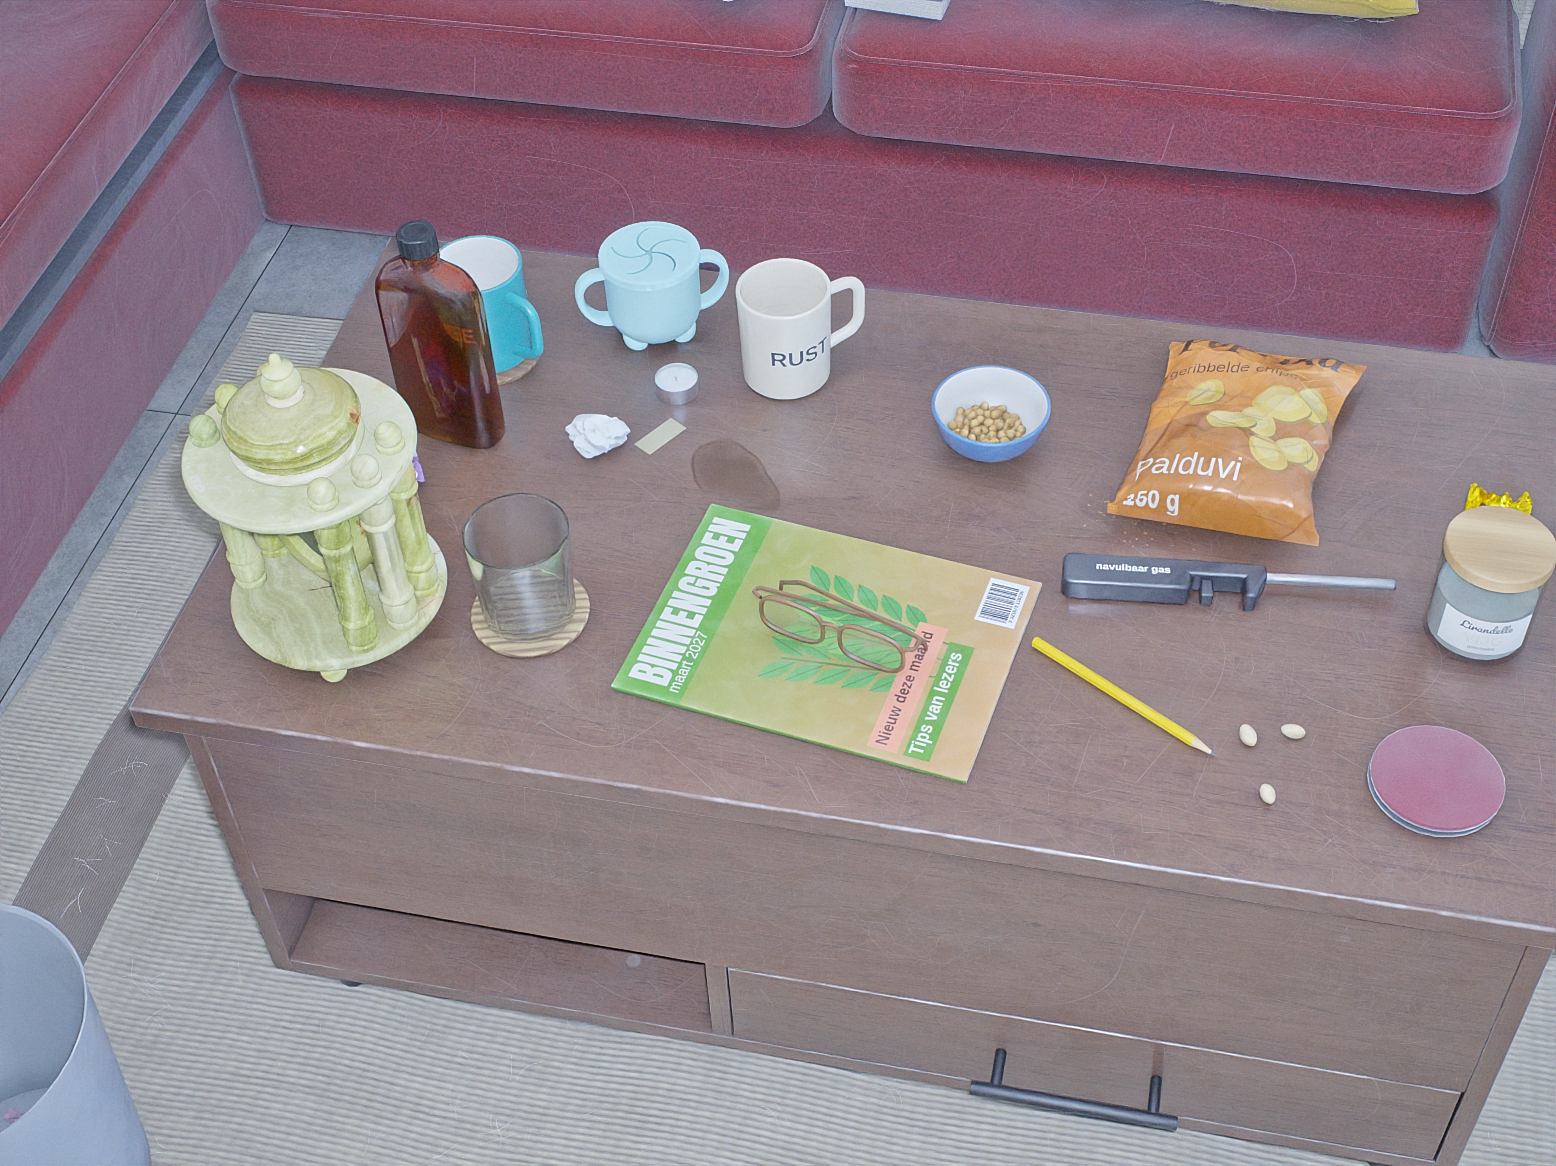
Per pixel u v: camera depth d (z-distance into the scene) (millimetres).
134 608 2259
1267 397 1697
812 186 2376
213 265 2491
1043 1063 1697
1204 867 1448
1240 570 1610
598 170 2426
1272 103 2139
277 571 1635
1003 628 1601
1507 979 1474
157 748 2123
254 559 1602
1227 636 1593
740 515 1695
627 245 1813
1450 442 1732
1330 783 1494
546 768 1528
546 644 1605
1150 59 2170
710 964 1700
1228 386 1721
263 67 2384
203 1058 1873
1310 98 2133
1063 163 2291
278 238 2714
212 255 2485
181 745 2125
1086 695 1558
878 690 1562
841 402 1792
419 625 1592
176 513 2359
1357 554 1648
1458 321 2321
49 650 2221
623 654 1602
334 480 1483
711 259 1818
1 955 1718
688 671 1582
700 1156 1791
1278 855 1452
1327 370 1736
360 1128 1820
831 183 2367
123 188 2281
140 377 2351
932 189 2342
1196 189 2268
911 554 1658
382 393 1546
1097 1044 1657
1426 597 1614
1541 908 1415
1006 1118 1805
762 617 1599
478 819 1612
